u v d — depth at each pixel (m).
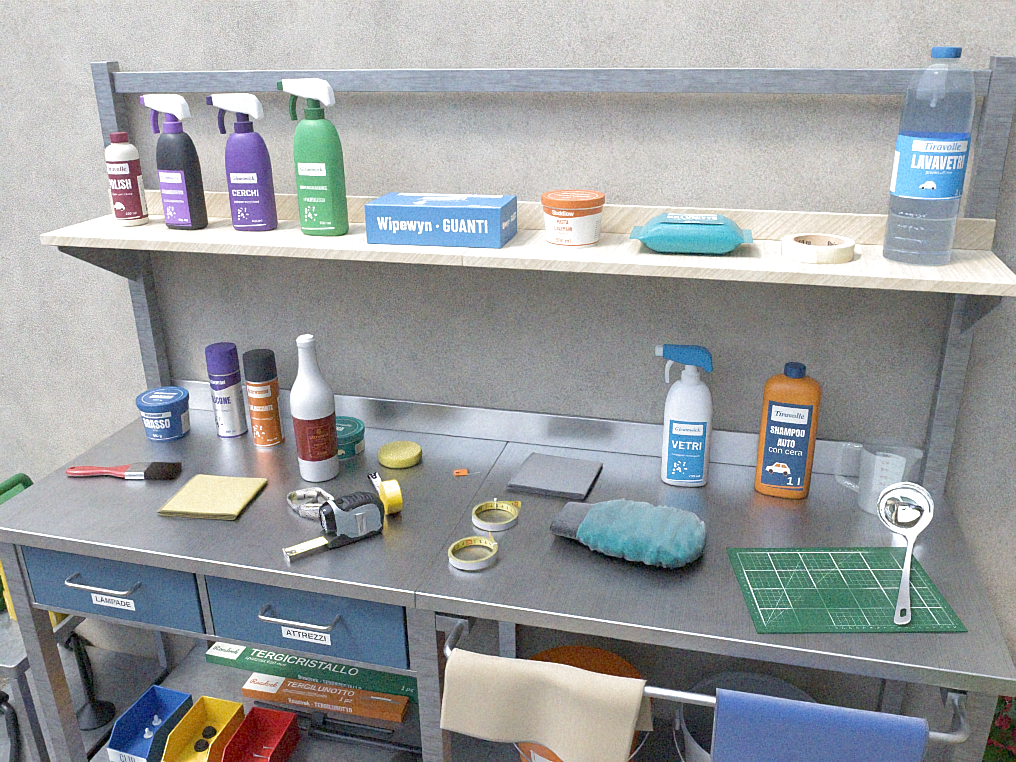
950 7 1.369
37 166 1.912
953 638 1.225
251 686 2.073
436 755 1.505
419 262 1.463
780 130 1.500
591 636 1.986
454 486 1.662
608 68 1.494
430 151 1.672
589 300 1.699
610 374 1.743
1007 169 1.431
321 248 1.500
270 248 1.525
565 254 1.429
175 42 1.724
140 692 2.244
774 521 1.527
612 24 1.507
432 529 1.519
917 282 1.272
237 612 1.506
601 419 1.768
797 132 1.494
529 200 1.657
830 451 1.667
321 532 1.479
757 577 1.368
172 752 1.877
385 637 1.439
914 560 1.403
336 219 1.569
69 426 2.163
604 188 1.613
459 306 1.774
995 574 1.688
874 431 1.648
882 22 1.401
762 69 1.432
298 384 1.622
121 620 1.594
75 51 1.787
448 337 1.805
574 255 1.422
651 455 1.767
